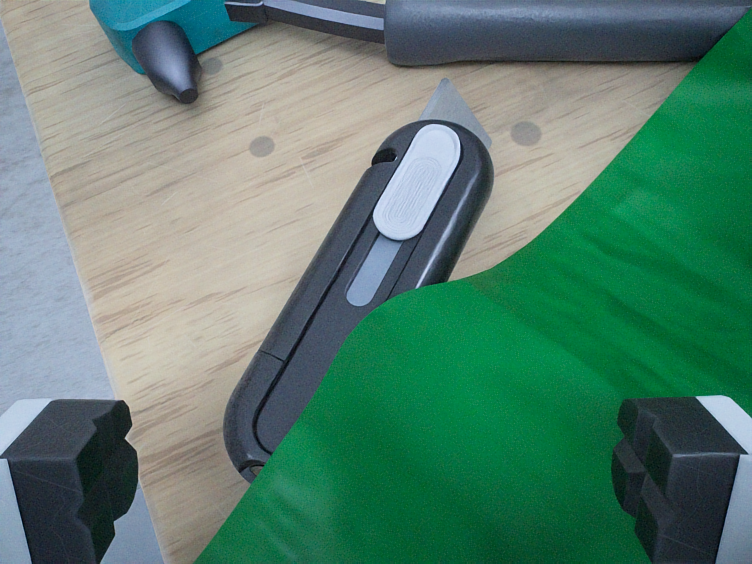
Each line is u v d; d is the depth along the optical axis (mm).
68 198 199
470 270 180
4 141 374
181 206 195
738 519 81
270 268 184
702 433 84
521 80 205
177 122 208
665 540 85
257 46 219
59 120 211
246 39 220
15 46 226
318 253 169
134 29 197
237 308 180
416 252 165
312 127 203
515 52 198
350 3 200
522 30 191
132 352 177
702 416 88
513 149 195
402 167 174
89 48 223
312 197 193
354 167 196
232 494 160
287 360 157
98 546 86
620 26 187
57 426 86
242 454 148
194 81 197
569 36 191
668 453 81
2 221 426
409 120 202
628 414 94
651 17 185
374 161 185
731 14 183
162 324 179
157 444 166
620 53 196
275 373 154
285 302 180
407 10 189
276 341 158
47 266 484
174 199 196
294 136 202
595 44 193
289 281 182
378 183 174
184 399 170
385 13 192
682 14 184
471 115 190
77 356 613
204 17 206
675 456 80
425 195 171
